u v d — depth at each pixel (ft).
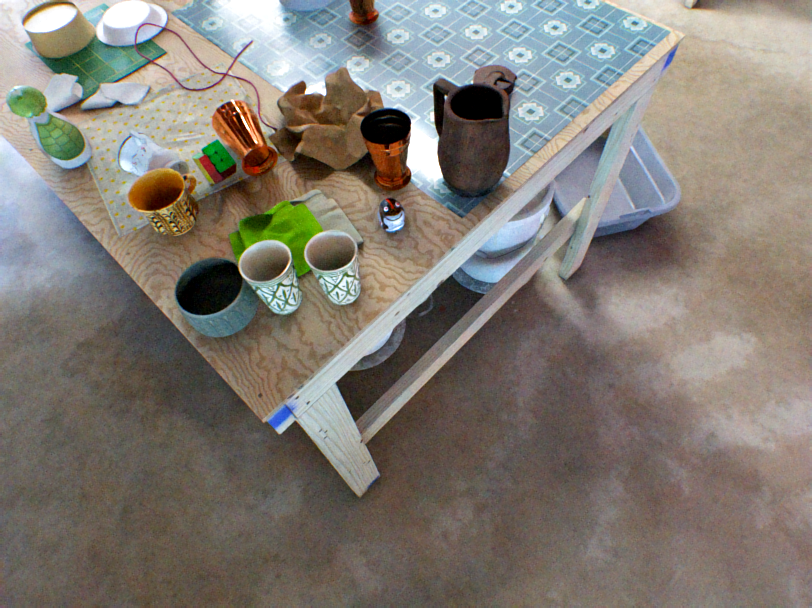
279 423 2.821
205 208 3.319
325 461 5.457
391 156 3.032
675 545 4.918
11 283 6.764
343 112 3.579
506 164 3.100
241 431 5.658
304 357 2.779
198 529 5.192
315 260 2.754
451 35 4.049
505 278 5.161
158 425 5.736
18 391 6.016
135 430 5.721
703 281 6.283
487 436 5.503
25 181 7.643
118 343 6.258
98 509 5.332
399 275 3.002
